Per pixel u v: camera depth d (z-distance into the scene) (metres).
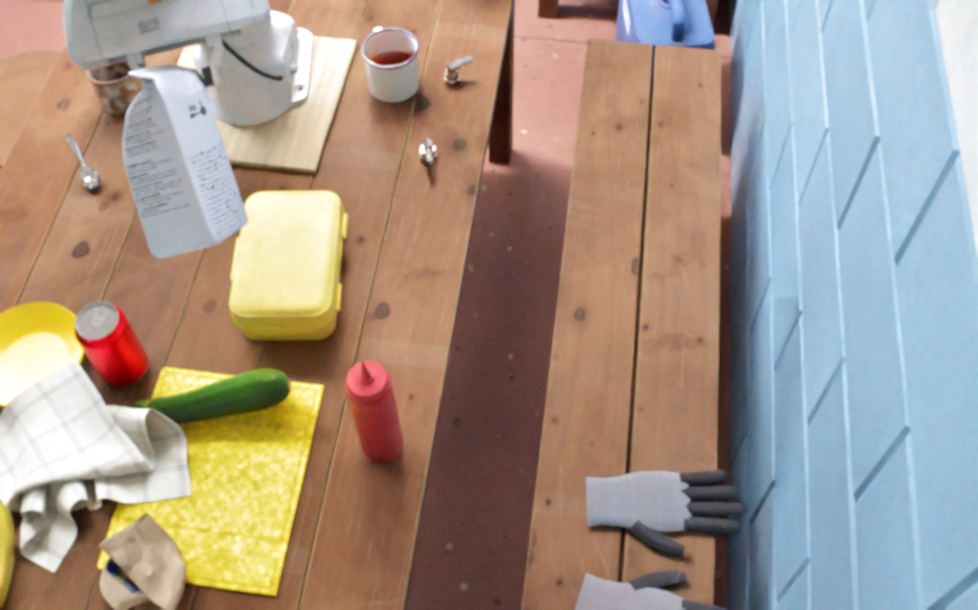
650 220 1.864
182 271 1.427
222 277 1.422
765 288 1.899
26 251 1.444
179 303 1.398
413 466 1.271
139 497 1.235
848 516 1.200
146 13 0.976
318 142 1.545
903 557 0.994
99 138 1.562
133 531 1.159
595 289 1.780
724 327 2.271
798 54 1.796
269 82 1.528
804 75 1.727
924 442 0.975
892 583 1.017
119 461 1.233
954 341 0.928
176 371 1.334
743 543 1.833
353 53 1.657
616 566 1.511
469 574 1.959
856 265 1.293
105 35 0.970
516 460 2.091
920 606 0.934
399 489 1.254
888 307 1.142
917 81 1.111
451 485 2.059
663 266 1.809
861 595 1.116
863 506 1.151
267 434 1.288
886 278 1.161
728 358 2.228
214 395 1.266
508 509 2.033
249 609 1.170
